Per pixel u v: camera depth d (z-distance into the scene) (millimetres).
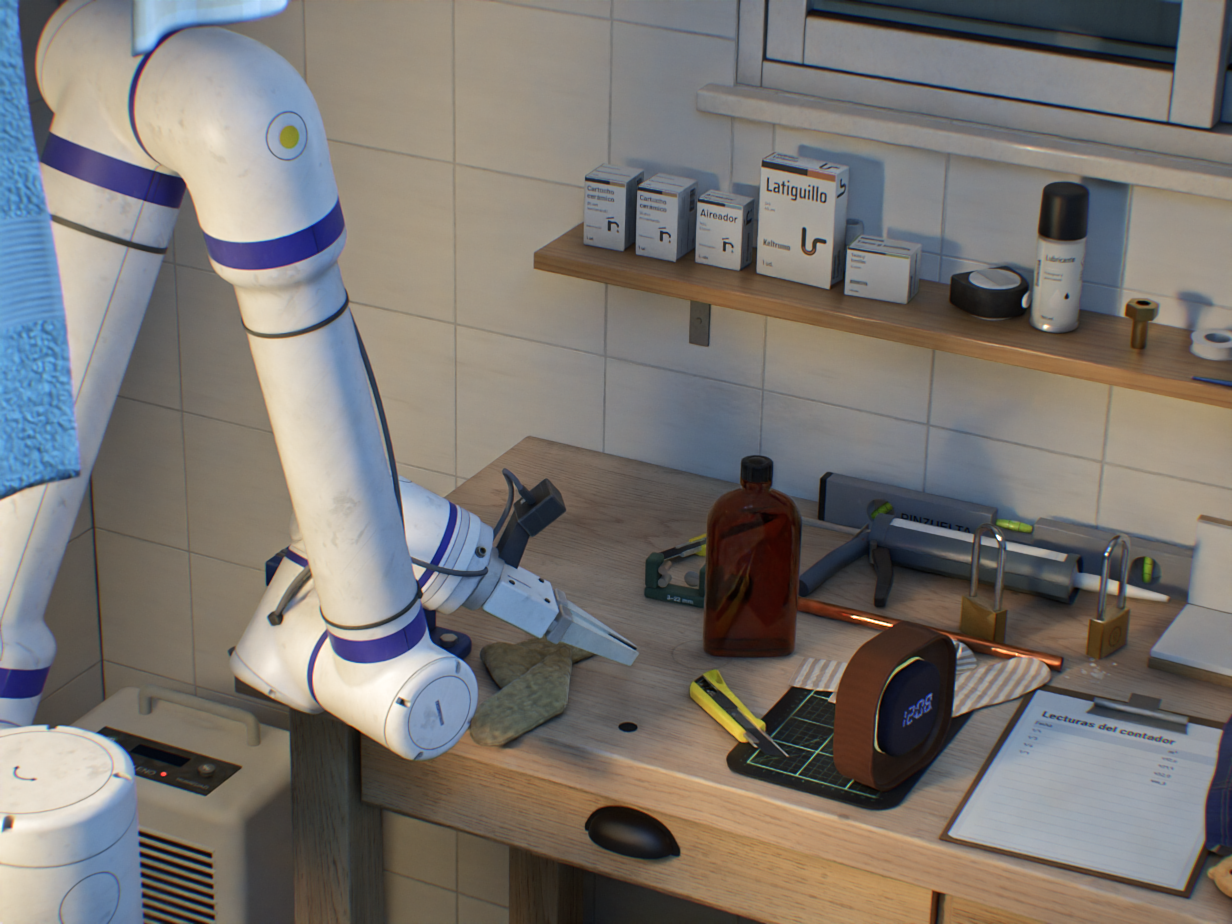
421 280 3349
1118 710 2768
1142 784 2645
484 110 3220
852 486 3124
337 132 3324
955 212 2998
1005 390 3049
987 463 3092
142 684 3806
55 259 991
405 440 3449
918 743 2643
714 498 3206
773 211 3008
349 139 3320
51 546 2330
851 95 3007
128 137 2251
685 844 2752
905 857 2569
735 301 2998
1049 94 2908
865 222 3051
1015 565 2980
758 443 3218
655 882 2787
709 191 3061
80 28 2282
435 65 3228
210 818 3324
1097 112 2898
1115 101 2878
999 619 2879
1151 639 2918
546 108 3181
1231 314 2899
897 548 3029
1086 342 2886
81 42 2274
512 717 2727
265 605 2593
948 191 2993
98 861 2191
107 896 2211
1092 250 2943
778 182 2992
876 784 2596
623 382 3271
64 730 2277
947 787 2641
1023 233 2971
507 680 2780
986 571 2992
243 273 2236
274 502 3581
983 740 2722
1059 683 2828
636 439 3293
